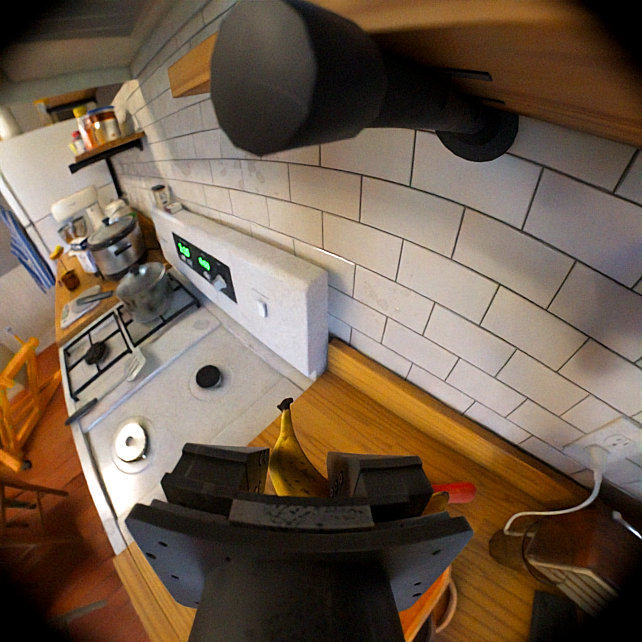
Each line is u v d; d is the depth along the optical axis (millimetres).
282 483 139
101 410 483
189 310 752
